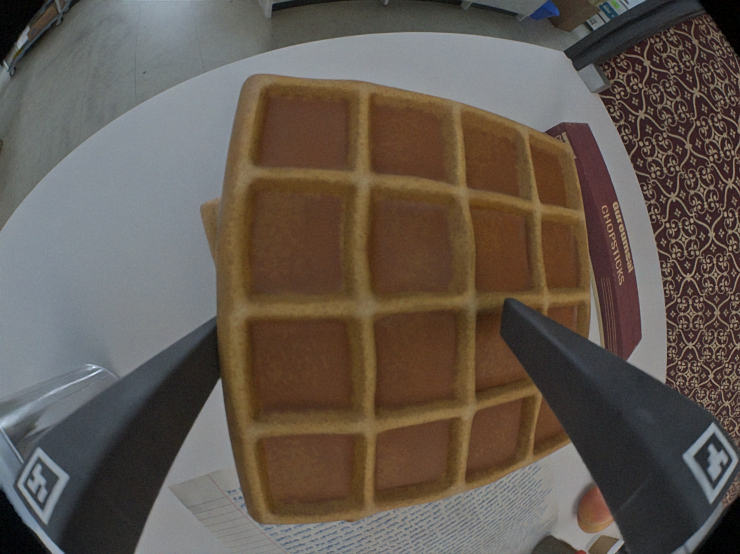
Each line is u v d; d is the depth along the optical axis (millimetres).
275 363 87
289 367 88
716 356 215
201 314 157
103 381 118
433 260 103
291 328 88
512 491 214
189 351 71
